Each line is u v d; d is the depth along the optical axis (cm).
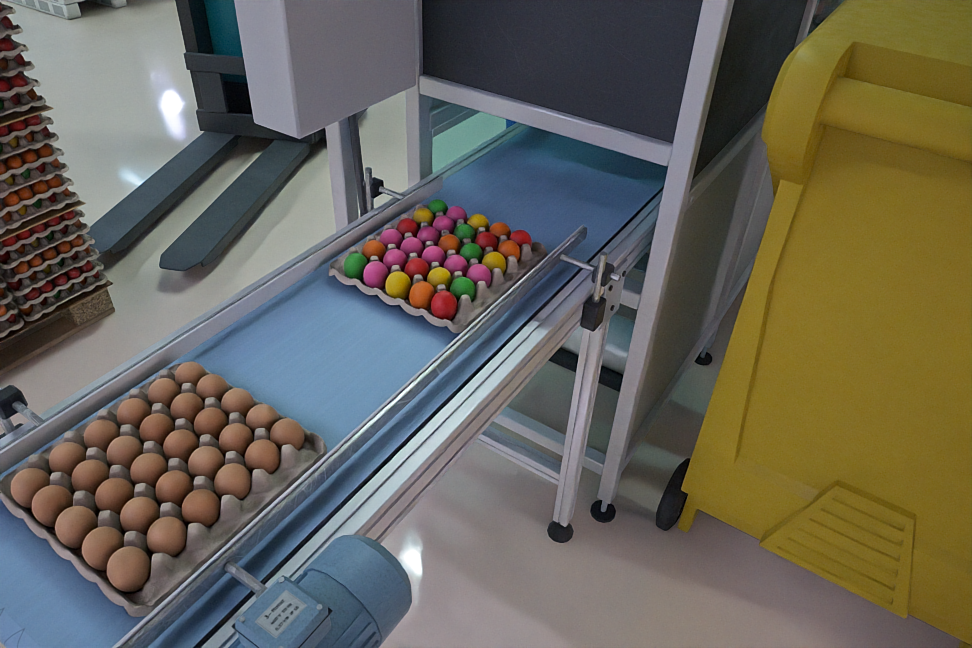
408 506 94.9
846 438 142.6
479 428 106.5
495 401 107.3
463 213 134.3
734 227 202.1
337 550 76.2
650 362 171.5
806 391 142.3
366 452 94.2
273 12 113.1
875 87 98.8
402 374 106.4
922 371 126.3
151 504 80.3
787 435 150.6
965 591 142.8
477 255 124.0
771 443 154.1
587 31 126.3
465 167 160.6
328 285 123.3
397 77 141.7
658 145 128.2
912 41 106.3
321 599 71.3
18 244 210.6
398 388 104.0
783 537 160.0
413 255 122.6
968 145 93.4
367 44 130.8
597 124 133.6
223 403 93.5
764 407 150.2
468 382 107.7
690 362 214.3
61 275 227.5
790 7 157.2
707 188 153.9
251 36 118.7
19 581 77.5
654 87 124.7
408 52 141.6
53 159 209.8
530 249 126.6
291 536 83.7
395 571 75.3
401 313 117.9
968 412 125.3
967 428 126.9
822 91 98.6
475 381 106.2
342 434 96.6
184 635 73.7
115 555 74.3
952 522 138.7
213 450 86.4
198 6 325.9
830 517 151.5
